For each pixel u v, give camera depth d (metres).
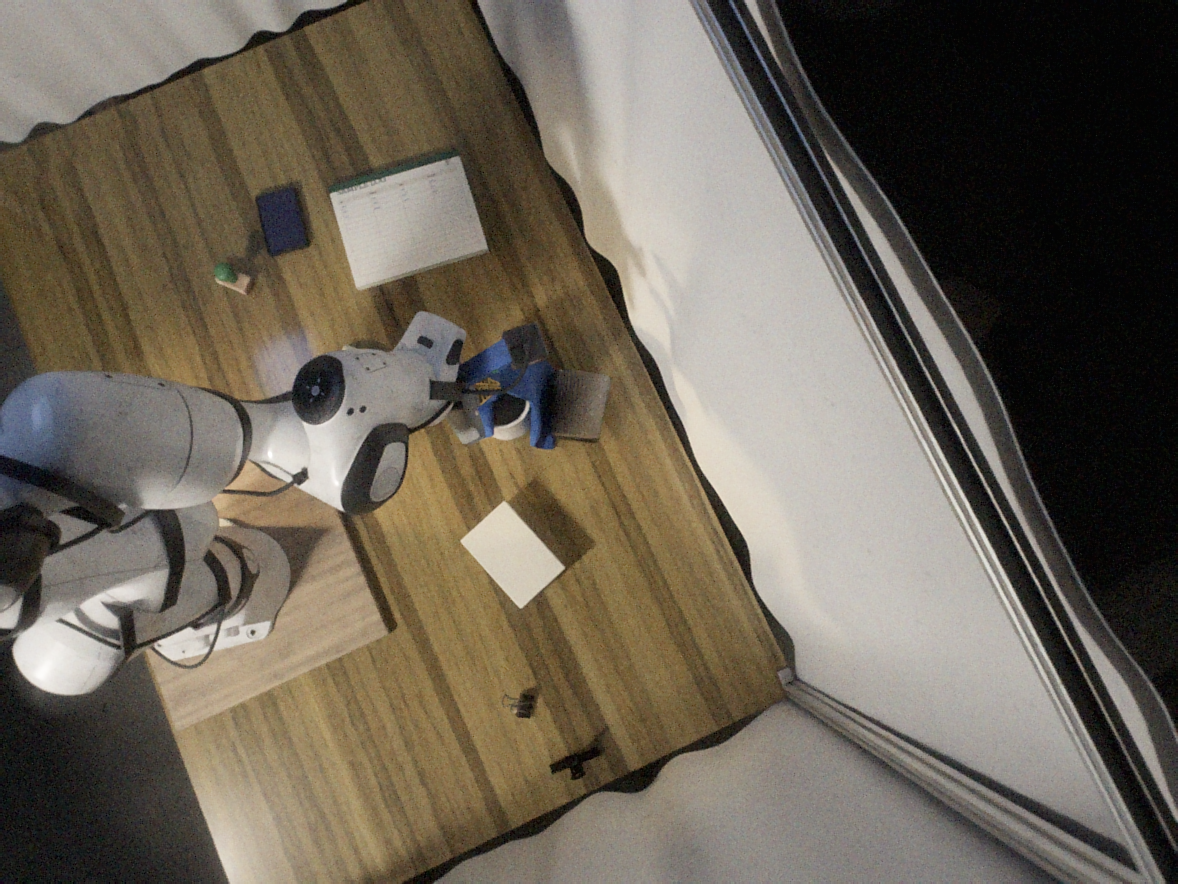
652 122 0.784
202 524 0.939
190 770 1.257
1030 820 0.575
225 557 1.112
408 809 1.250
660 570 1.298
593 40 0.845
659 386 2.066
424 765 1.259
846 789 0.849
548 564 1.255
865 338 0.457
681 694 1.273
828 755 0.959
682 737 1.264
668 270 0.995
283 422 0.960
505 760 1.260
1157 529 1.163
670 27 0.640
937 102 1.249
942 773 0.720
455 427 1.076
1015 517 0.427
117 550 0.861
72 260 1.366
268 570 1.228
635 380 1.339
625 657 1.280
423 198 1.364
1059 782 0.548
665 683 1.275
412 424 0.990
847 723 0.951
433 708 1.270
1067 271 1.214
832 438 0.716
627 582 1.296
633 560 1.300
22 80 1.281
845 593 0.831
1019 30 1.265
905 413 0.450
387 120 1.399
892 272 0.482
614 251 1.307
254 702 1.271
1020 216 1.225
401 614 1.289
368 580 1.292
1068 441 1.180
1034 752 0.570
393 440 0.932
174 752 1.948
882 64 1.258
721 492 1.285
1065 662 0.421
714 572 1.298
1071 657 0.420
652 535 1.306
